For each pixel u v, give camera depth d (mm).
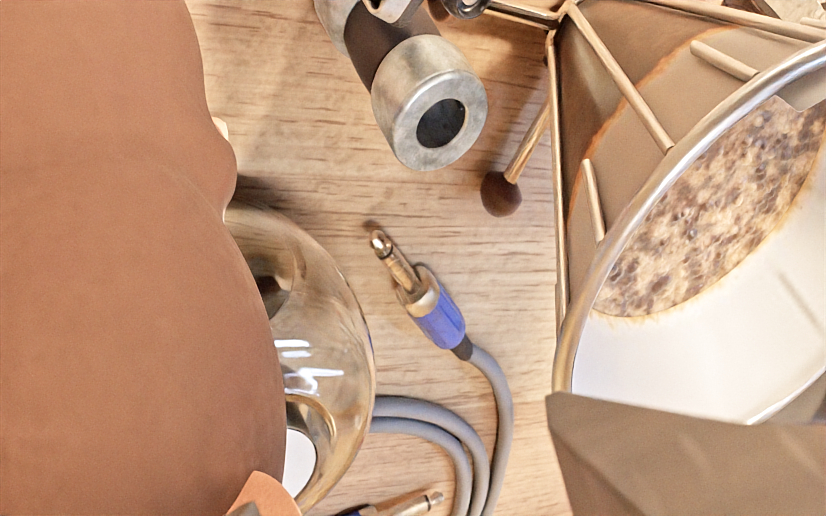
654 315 333
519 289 417
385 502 466
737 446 68
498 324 424
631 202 240
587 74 300
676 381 329
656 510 62
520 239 399
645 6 308
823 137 317
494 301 414
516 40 340
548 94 351
